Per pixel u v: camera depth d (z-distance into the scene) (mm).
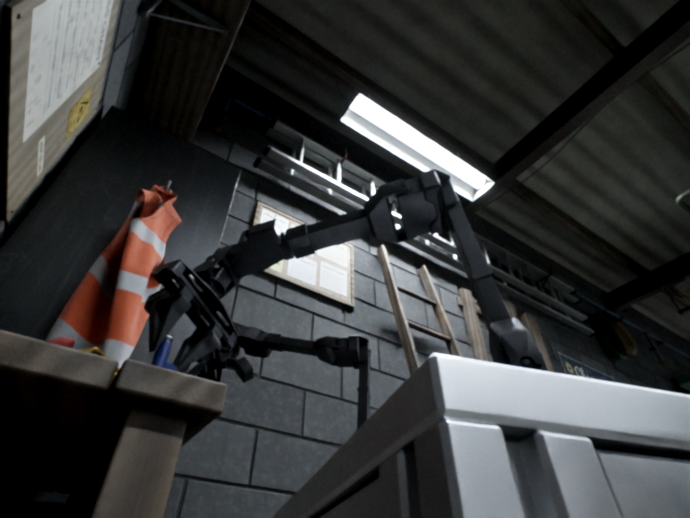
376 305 2283
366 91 2797
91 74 1104
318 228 618
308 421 1640
